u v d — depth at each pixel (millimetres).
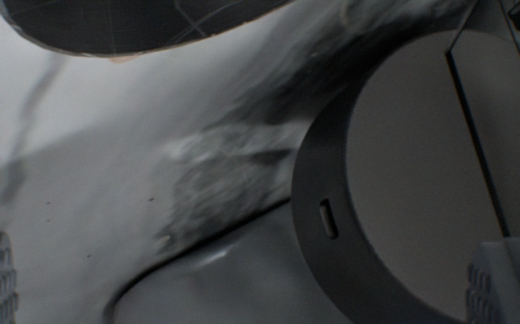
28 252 449
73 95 371
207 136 437
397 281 400
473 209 414
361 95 412
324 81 444
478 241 411
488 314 208
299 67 425
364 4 409
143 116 403
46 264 465
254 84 420
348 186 403
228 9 233
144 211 466
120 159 421
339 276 422
